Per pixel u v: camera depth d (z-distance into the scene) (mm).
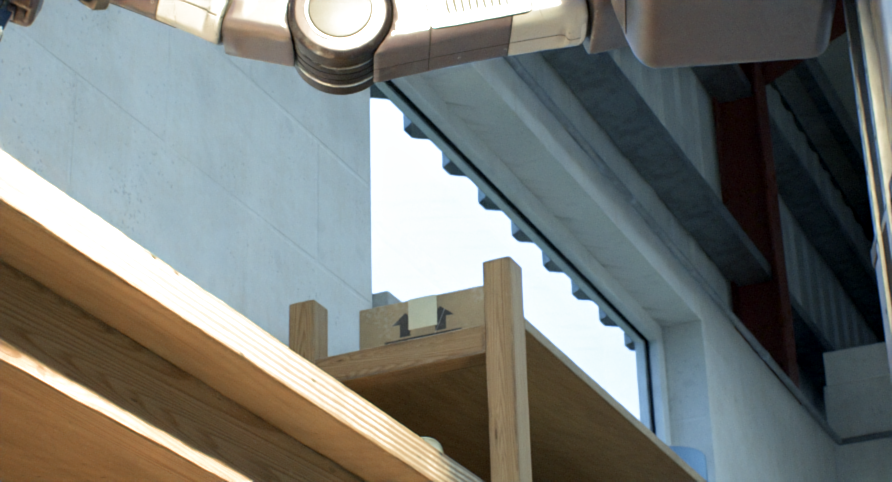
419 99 3994
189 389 1546
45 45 2497
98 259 1360
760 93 6617
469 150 4203
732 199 6531
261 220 2955
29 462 1735
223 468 1569
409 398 3013
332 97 3293
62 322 1400
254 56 1822
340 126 3299
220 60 2941
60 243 1327
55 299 1398
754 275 6313
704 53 1641
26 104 2428
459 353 2750
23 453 1713
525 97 4242
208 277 2766
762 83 6683
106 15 2655
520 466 2641
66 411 1413
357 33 1768
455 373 2923
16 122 2400
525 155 4338
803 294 7450
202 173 2814
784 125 7792
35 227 1304
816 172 8180
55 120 2482
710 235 6028
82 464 1744
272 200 3004
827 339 7652
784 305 6272
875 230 1507
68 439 1684
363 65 1787
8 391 1576
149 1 1805
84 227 1352
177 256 2697
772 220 6373
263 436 1643
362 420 1701
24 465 1742
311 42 1763
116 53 2659
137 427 1463
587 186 4524
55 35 2525
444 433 3163
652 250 4920
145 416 1477
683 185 5711
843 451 6429
